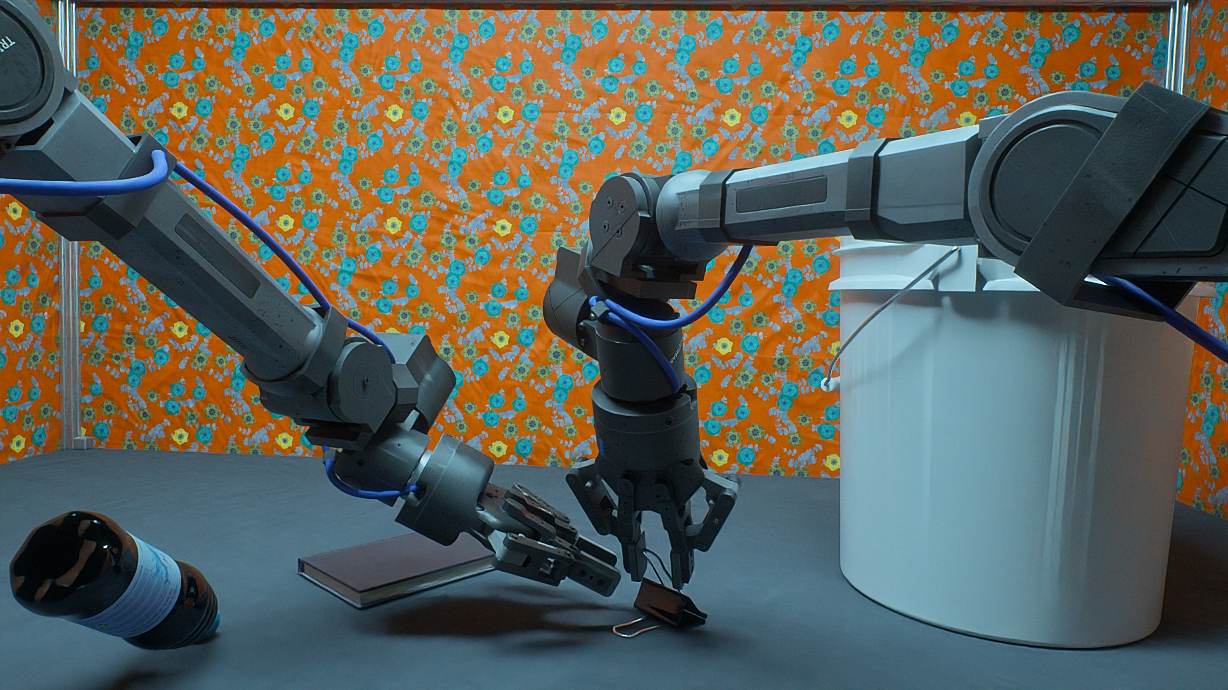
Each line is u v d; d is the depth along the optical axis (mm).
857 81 1114
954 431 599
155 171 338
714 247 463
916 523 625
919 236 330
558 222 1151
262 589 661
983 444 588
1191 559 810
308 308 508
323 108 1164
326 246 1174
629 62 1132
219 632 576
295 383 488
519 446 1172
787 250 1132
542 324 1160
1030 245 267
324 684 504
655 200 476
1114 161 244
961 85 1105
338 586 651
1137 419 572
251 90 1169
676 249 469
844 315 709
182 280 420
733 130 1128
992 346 580
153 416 1206
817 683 523
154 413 1205
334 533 818
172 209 398
